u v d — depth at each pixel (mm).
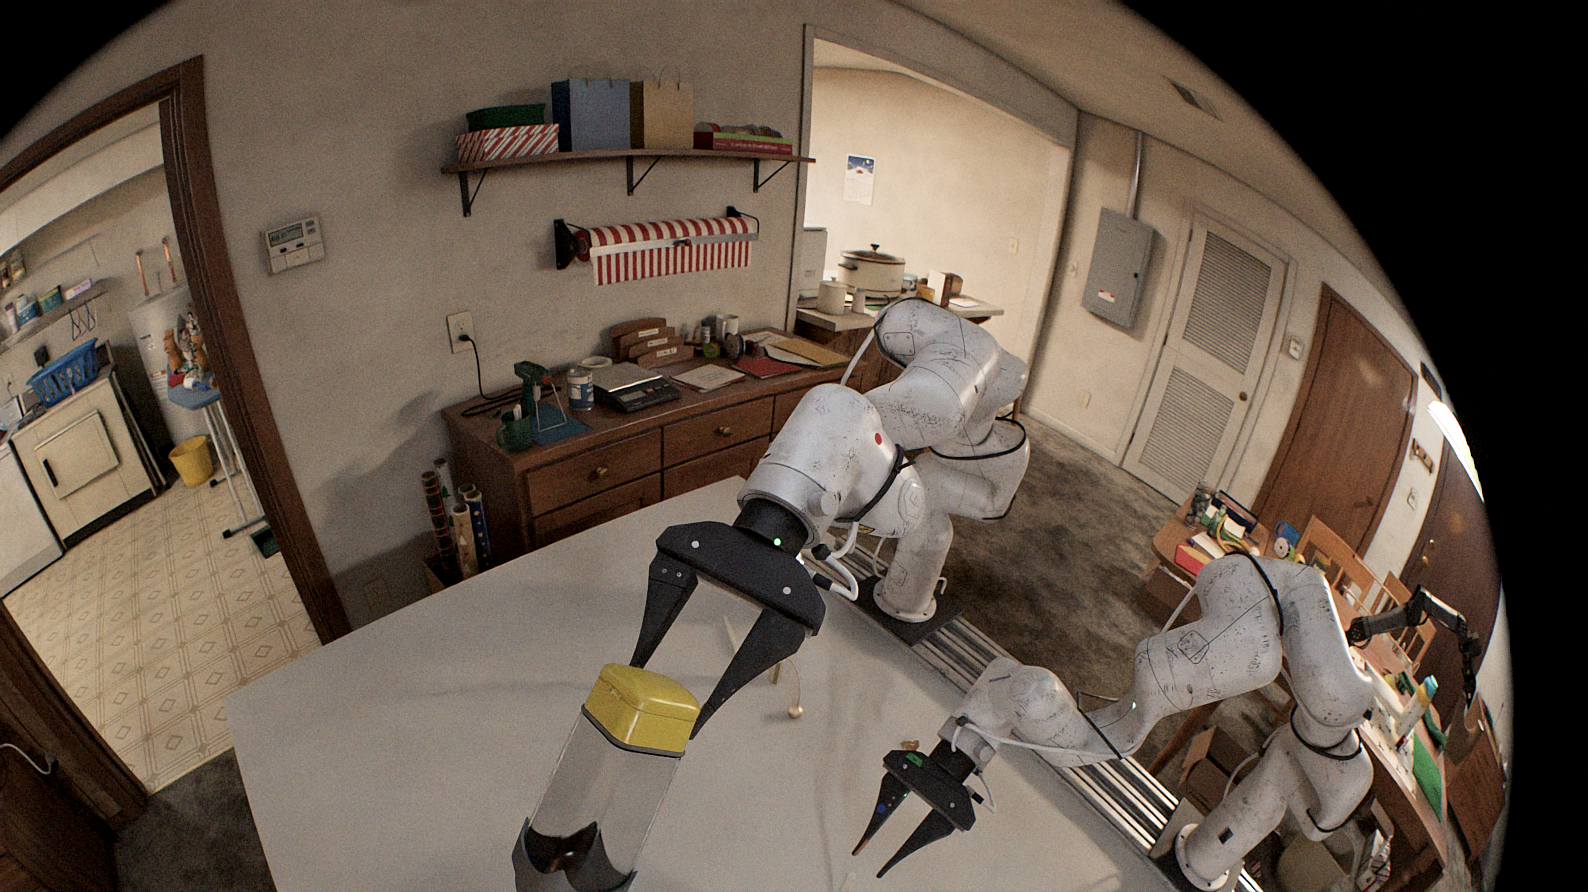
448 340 1541
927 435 585
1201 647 472
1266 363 2078
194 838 1744
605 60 1117
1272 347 1976
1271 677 422
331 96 860
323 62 769
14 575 2721
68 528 2895
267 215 1008
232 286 1073
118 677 2223
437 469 1641
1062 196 2499
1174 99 845
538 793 953
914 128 2993
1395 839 1134
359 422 1547
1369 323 1119
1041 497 3022
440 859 882
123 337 2865
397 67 884
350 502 1689
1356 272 936
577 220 1483
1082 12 515
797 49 1289
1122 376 3035
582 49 1061
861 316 2169
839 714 1044
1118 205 2286
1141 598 2418
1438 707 1657
